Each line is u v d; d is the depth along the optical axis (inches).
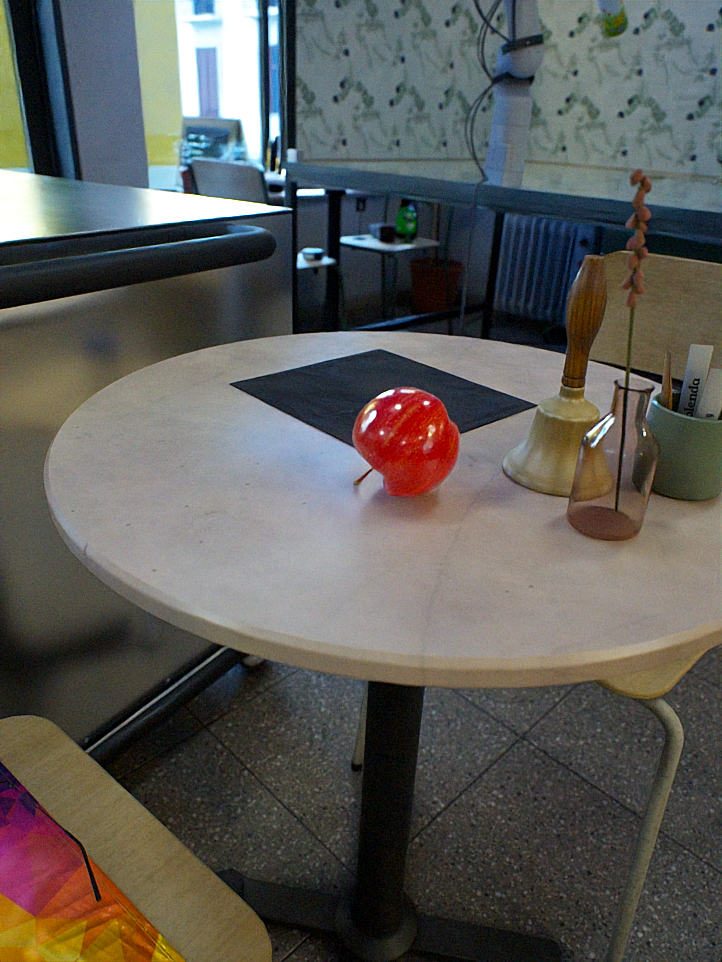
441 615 14.89
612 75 106.01
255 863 40.69
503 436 23.54
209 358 29.59
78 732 38.75
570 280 134.38
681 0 96.64
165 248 29.91
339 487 19.82
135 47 104.66
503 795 45.51
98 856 21.83
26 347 29.69
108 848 22.08
